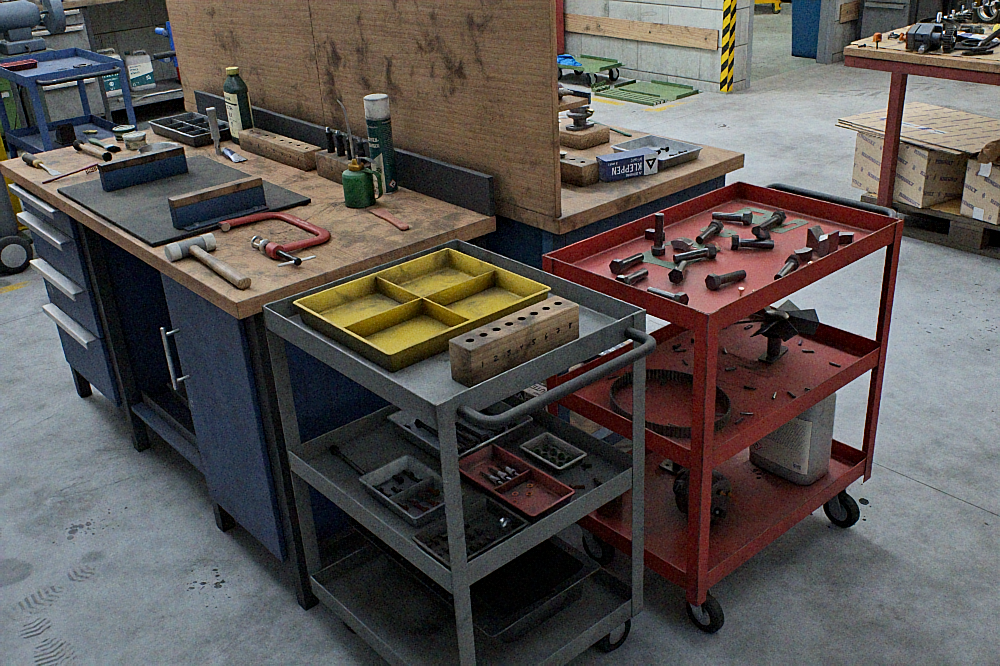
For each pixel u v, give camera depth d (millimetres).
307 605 2447
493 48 2281
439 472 2116
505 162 2382
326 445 2207
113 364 3046
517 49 2221
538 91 2213
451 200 2532
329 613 2439
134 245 2408
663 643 2289
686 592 2216
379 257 2246
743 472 2617
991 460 2874
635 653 2266
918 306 3815
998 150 3981
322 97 2926
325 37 2807
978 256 4221
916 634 2273
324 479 2042
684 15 7143
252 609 2467
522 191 2369
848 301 3888
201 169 2905
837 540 2587
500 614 1980
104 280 2916
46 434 3291
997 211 4106
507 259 2157
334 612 2246
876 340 2456
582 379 1697
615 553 2588
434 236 2334
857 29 7935
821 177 5290
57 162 3104
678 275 2129
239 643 2362
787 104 6740
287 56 3003
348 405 2396
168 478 3016
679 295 2017
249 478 2392
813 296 3947
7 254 4571
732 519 2440
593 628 2101
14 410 3451
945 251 4289
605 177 2526
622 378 2400
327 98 2907
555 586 2047
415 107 2588
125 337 3056
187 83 3613
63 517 2862
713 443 2163
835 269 2165
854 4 7771
